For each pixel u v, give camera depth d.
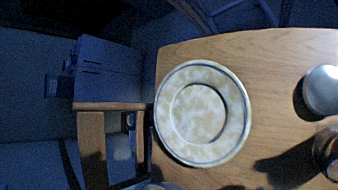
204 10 0.735
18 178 0.347
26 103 0.767
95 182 0.325
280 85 0.137
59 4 1.480
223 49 0.196
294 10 0.477
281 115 0.135
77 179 0.563
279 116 0.137
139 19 1.626
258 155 0.152
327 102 0.080
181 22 1.136
